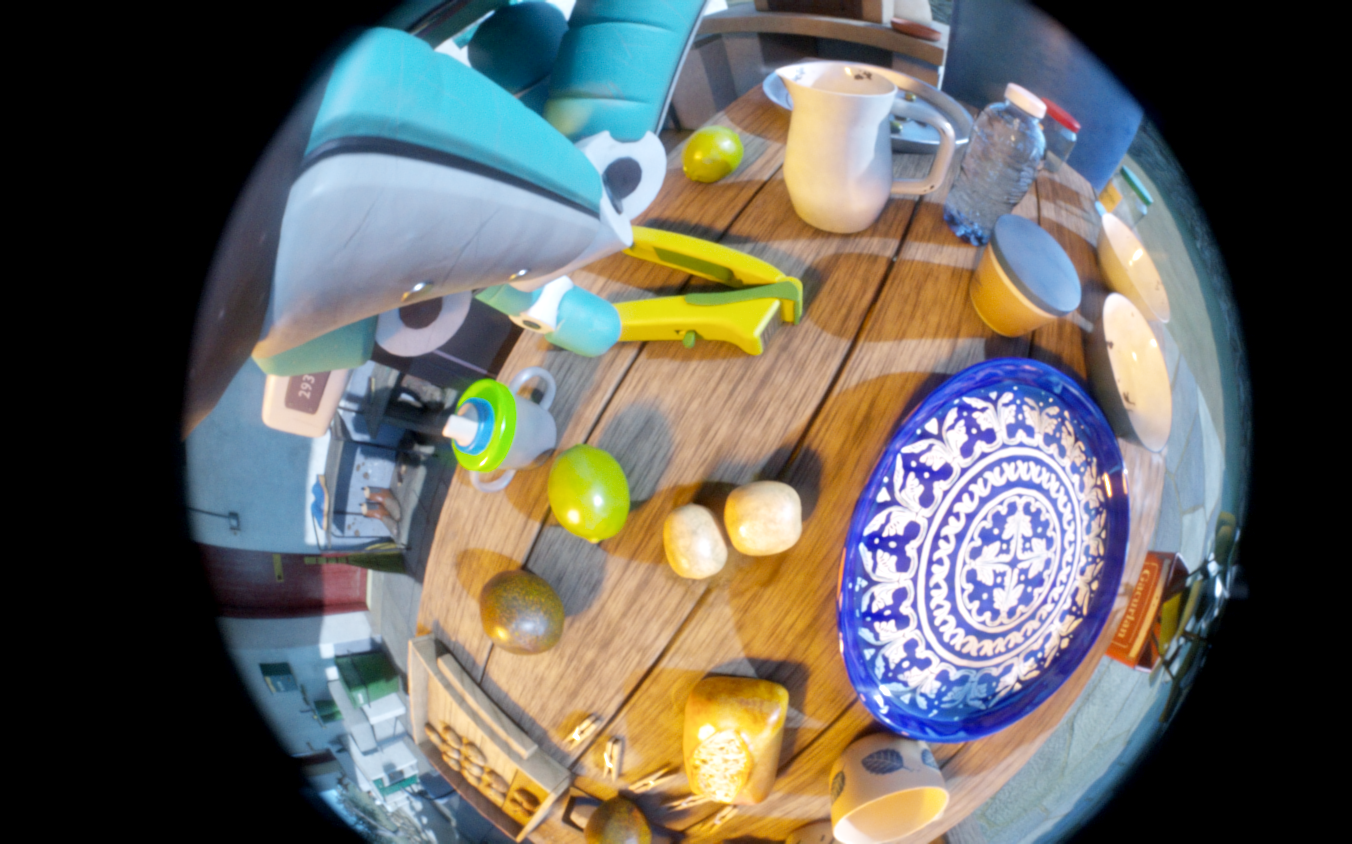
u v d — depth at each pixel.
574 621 0.244
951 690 0.159
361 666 1.024
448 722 0.252
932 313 0.222
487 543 0.277
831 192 0.200
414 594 1.296
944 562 0.183
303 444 0.705
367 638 1.239
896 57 0.524
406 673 1.274
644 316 0.235
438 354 0.350
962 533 0.183
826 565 0.212
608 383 0.271
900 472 0.200
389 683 1.177
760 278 0.224
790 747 0.187
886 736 0.158
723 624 0.220
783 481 0.229
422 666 0.257
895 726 0.145
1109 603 0.109
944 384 0.179
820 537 0.217
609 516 0.203
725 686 0.194
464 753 0.238
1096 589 0.131
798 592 0.213
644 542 0.242
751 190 0.278
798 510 0.196
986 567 0.173
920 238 0.233
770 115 0.300
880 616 0.186
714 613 0.223
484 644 0.261
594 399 0.272
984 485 0.184
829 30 0.469
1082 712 0.419
